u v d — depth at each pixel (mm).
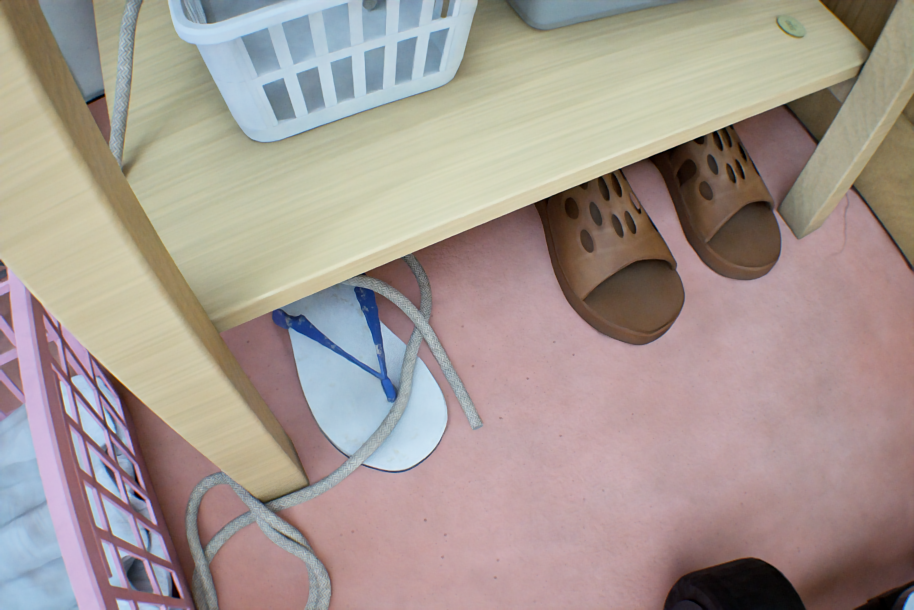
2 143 142
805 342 565
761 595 328
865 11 536
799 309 582
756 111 430
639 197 644
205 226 366
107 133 692
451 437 529
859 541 467
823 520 481
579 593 465
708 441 522
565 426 532
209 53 312
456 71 417
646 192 647
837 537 471
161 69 432
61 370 351
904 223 589
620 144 395
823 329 571
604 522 492
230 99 352
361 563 479
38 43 144
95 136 191
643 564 474
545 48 437
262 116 366
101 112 709
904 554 455
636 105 412
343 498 504
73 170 163
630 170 660
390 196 375
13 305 294
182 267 353
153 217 369
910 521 470
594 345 567
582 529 490
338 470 494
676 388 547
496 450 523
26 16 136
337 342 552
